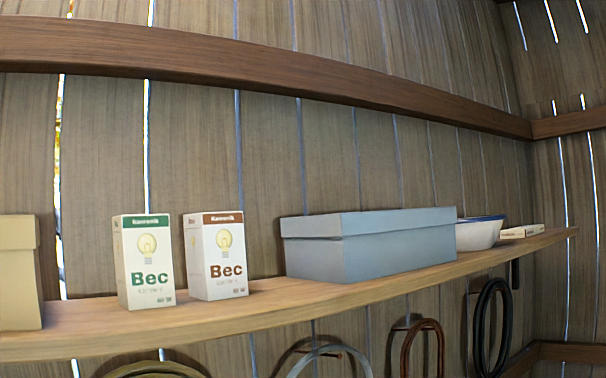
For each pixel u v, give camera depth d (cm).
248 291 56.7
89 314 40.9
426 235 68.3
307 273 65.0
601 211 125.9
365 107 94.1
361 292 52.5
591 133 128.6
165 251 47.0
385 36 103.7
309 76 79.8
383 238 62.4
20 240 32.2
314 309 47.9
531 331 146.0
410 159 103.6
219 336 40.4
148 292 45.2
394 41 105.5
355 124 93.7
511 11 152.6
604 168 124.7
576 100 132.9
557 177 141.7
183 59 64.2
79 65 54.2
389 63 103.2
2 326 30.2
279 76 75.5
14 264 31.8
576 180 134.8
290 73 77.1
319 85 81.1
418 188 104.4
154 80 65.7
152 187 64.7
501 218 82.7
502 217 83.0
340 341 84.6
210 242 50.5
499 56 148.6
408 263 65.1
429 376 102.0
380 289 54.7
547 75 142.5
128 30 58.7
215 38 68.1
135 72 60.9
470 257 74.1
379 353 91.4
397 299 96.4
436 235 69.9
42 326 33.8
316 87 80.6
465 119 113.8
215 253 50.8
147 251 45.7
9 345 27.8
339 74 84.7
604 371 118.3
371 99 89.8
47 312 40.5
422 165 106.4
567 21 131.6
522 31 151.1
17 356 28.1
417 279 59.6
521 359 128.8
